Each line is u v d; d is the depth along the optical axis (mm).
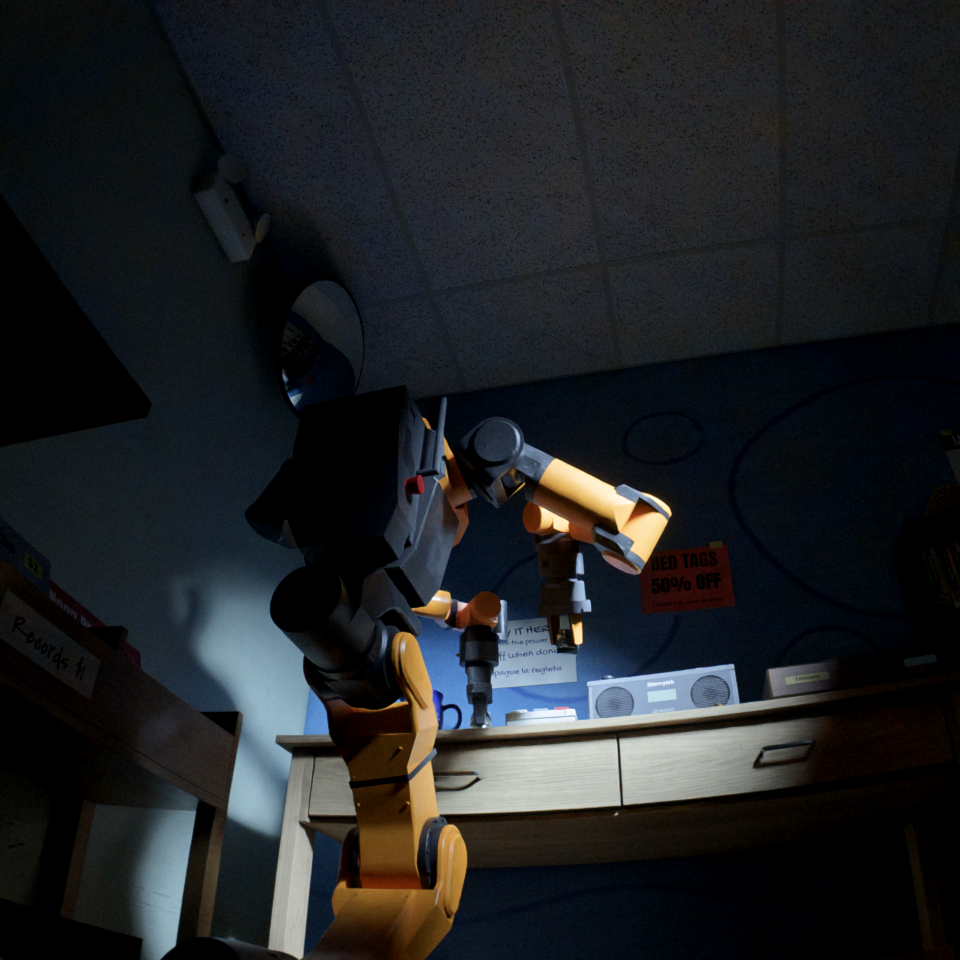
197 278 2024
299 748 1631
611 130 2165
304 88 2063
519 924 1788
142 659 1583
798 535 2305
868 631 2055
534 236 2469
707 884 1746
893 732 1353
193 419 1934
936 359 2594
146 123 1815
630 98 2082
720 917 1686
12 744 1016
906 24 1828
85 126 1562
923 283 2544
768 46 1929
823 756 1364
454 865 1146
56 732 937
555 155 2237
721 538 2367
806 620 2127
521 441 1325
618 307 2695
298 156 2238
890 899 1597
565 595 1516
